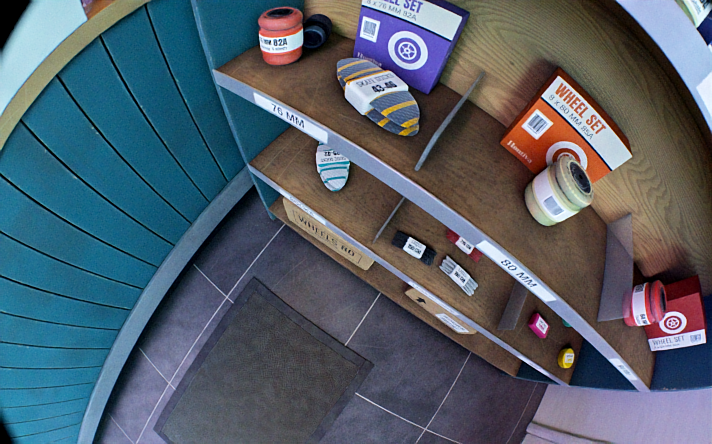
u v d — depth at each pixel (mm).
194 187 662
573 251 337
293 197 622
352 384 860
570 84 225
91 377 419
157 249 627
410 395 880
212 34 277
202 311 846
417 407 866
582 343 628
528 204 331
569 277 317
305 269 985
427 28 281
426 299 789
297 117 331
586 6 146
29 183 138
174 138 483
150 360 714
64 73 122
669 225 254
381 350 928
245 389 775
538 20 214
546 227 339
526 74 300
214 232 933
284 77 351
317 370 856
